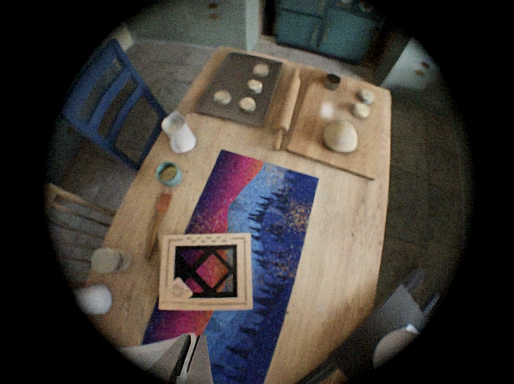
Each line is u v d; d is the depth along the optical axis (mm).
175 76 1821
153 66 1876
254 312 495
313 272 536
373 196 622
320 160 639
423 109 1810
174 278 502
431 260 1282
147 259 525
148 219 572
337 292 519
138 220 569
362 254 557
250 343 467
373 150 659
